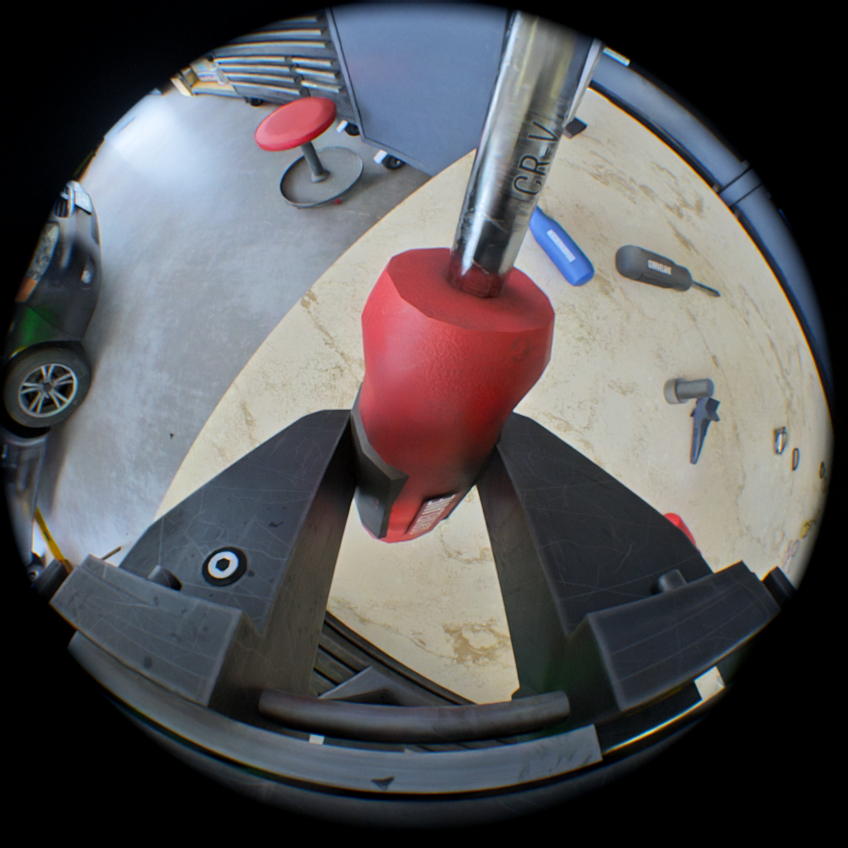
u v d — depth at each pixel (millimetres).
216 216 1208
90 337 1267
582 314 282
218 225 1206
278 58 629
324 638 254
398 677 262
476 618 287
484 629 286
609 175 277
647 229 275
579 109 277
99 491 1258
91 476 1263
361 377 293
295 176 1105
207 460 302
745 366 266
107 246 1273
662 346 276
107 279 1263
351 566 294
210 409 1199
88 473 1266
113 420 1244
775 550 256
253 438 299
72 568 1309
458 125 647
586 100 276
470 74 432
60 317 784
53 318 741
